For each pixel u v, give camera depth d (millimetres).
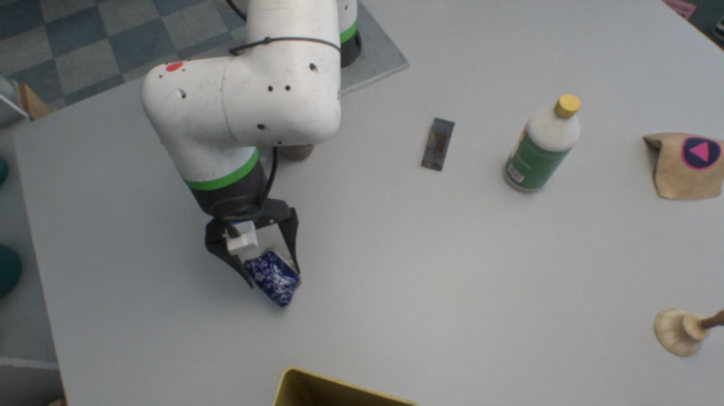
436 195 885
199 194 566
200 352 758
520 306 781
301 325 775
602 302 780
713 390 708
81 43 2373
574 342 750
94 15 2472
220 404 720
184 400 724
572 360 737
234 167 545
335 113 477
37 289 1183
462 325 768
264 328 775
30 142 970
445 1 1141
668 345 735
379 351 752
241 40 1095
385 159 926
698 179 849
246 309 790
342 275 815
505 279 804
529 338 755
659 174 870
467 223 856
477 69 1033
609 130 946
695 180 850
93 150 956
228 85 462
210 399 724
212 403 721
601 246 827
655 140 877
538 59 1043
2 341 1121
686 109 967
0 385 928
